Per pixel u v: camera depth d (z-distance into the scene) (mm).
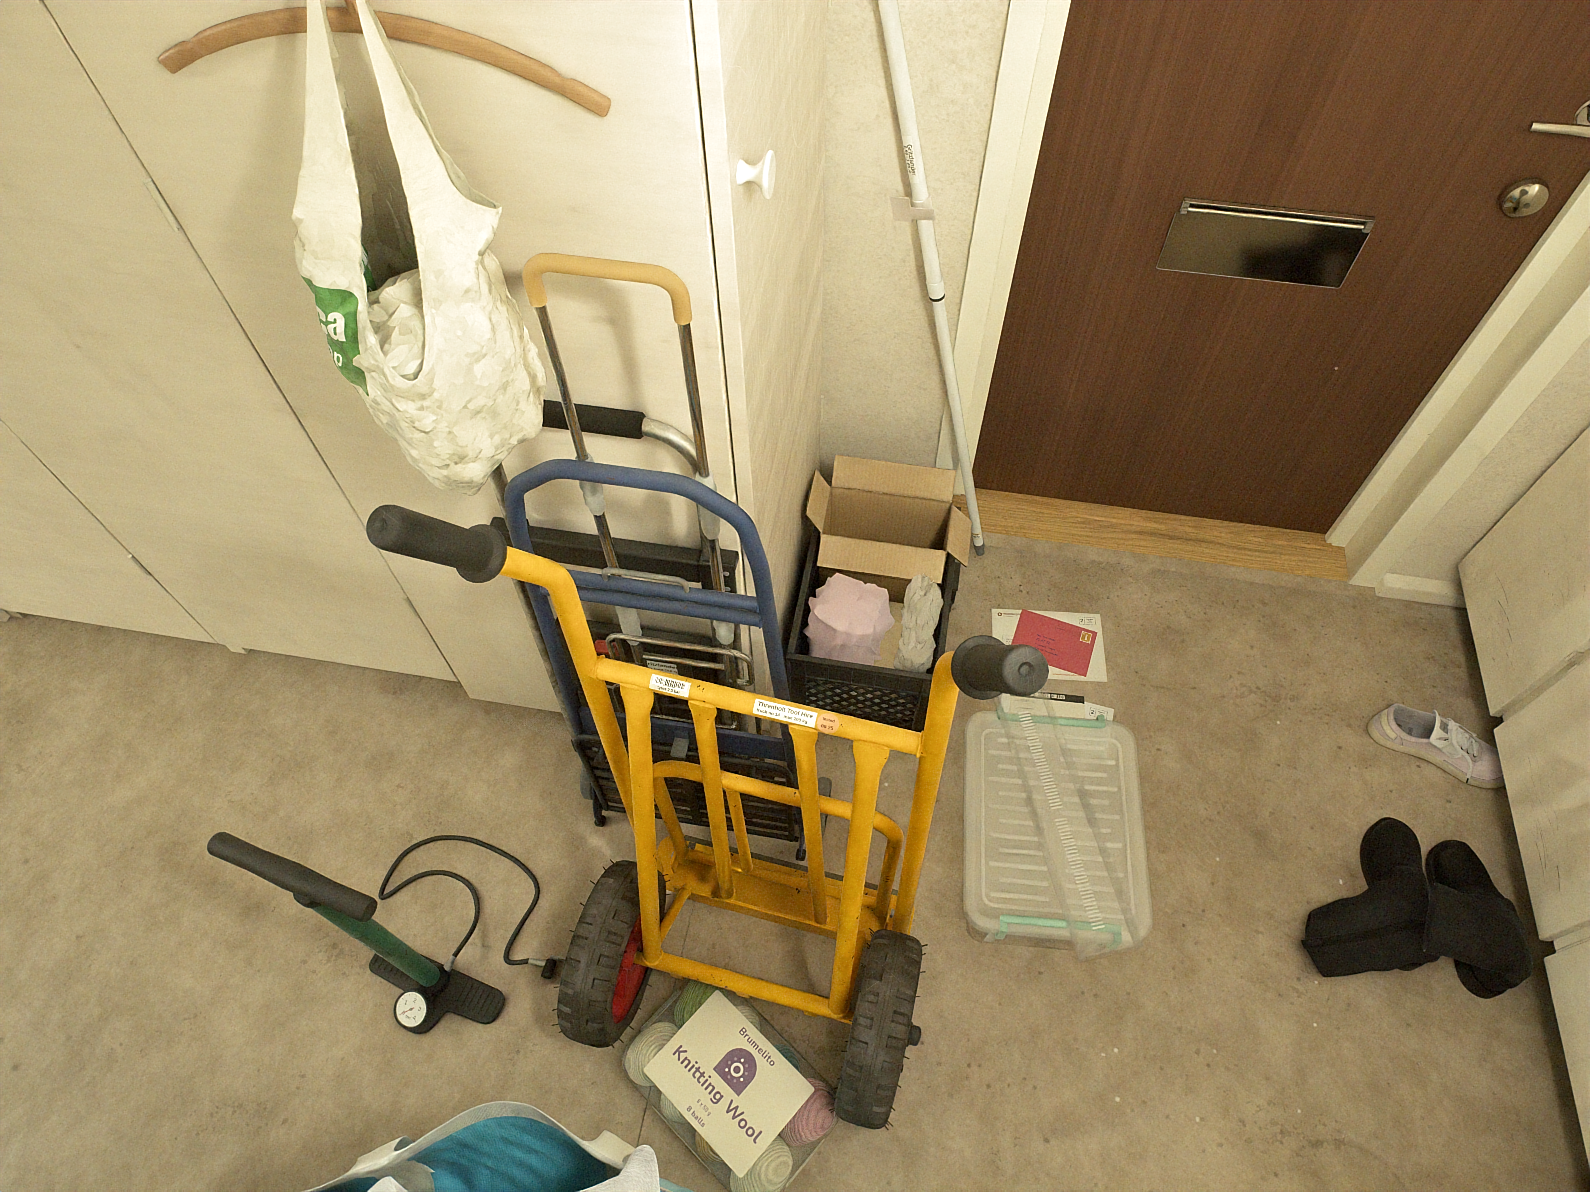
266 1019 1704
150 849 1866
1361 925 1709
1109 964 1750
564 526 1455
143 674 2067
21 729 2000
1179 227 1668
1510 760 1796
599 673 1137
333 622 1851
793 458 1682
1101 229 1703
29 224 1133
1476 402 1774
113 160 1035
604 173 946
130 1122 1620
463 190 950
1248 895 1814
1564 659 1690
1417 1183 1569
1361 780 1934
